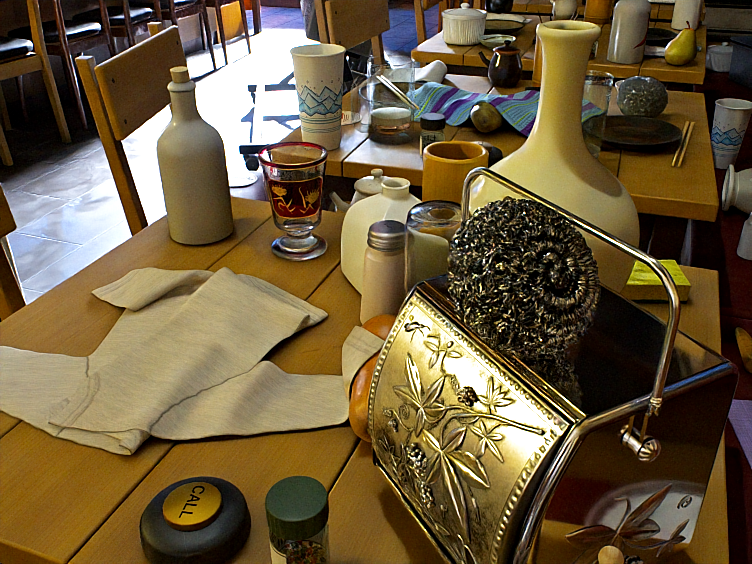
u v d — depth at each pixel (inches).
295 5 261.06
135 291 31.26
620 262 25.75
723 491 21.71
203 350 27.23
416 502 18.82
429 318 18.19
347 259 32.12
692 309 30.55
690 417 15.82
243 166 123.57
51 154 129.50
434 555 19.77
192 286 31.32
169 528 19.45
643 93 51.17
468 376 16.61
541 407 14.95
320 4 79.80
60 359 27.62
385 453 19.81
